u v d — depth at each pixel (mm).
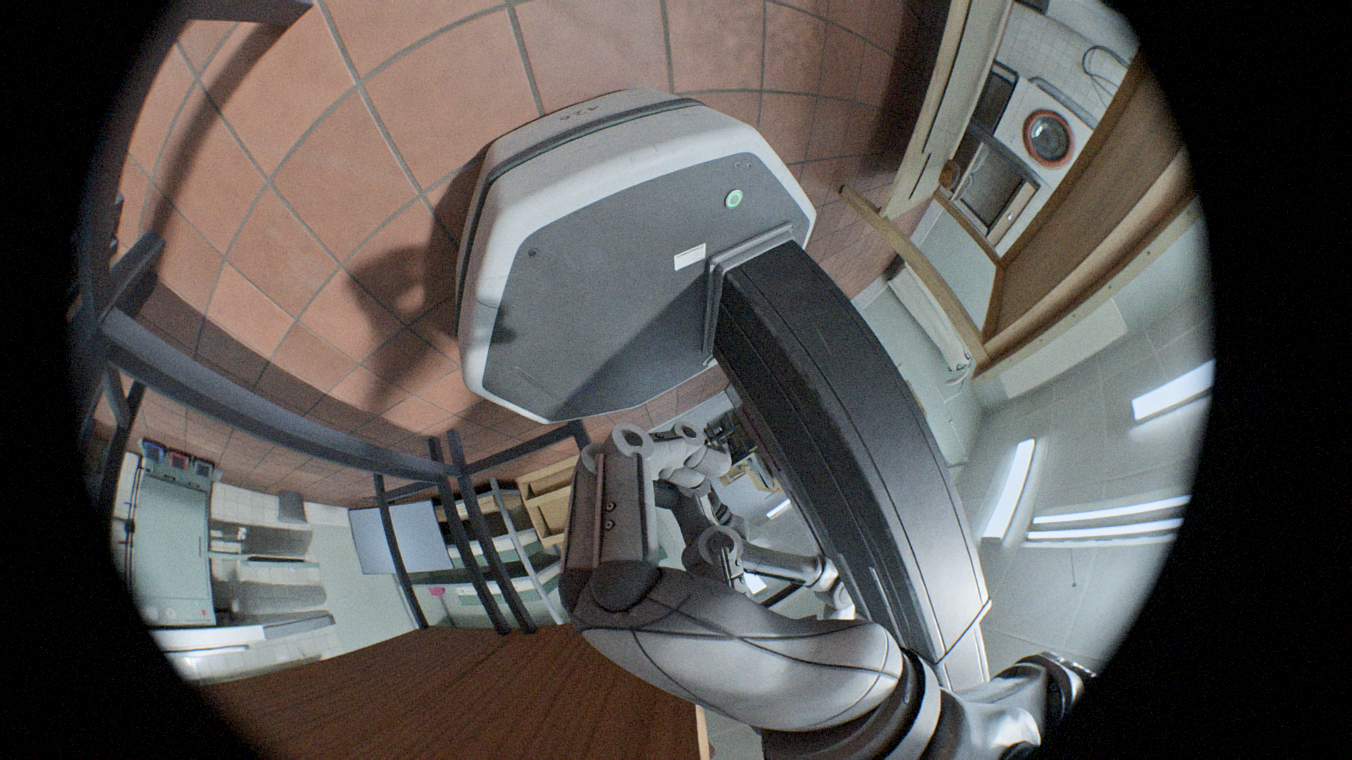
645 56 267
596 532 60
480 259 191
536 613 1373
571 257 214
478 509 699
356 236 252
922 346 2121
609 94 278
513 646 345
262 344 176
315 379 335
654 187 194
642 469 79
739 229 278
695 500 113
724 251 294
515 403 355
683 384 1596
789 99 394
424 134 222
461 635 376
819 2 175
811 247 996
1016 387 243
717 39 259
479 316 216
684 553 98
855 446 184
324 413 411
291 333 233
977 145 725
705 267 307
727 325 359
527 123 294
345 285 286
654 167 180
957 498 108
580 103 274
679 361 499
